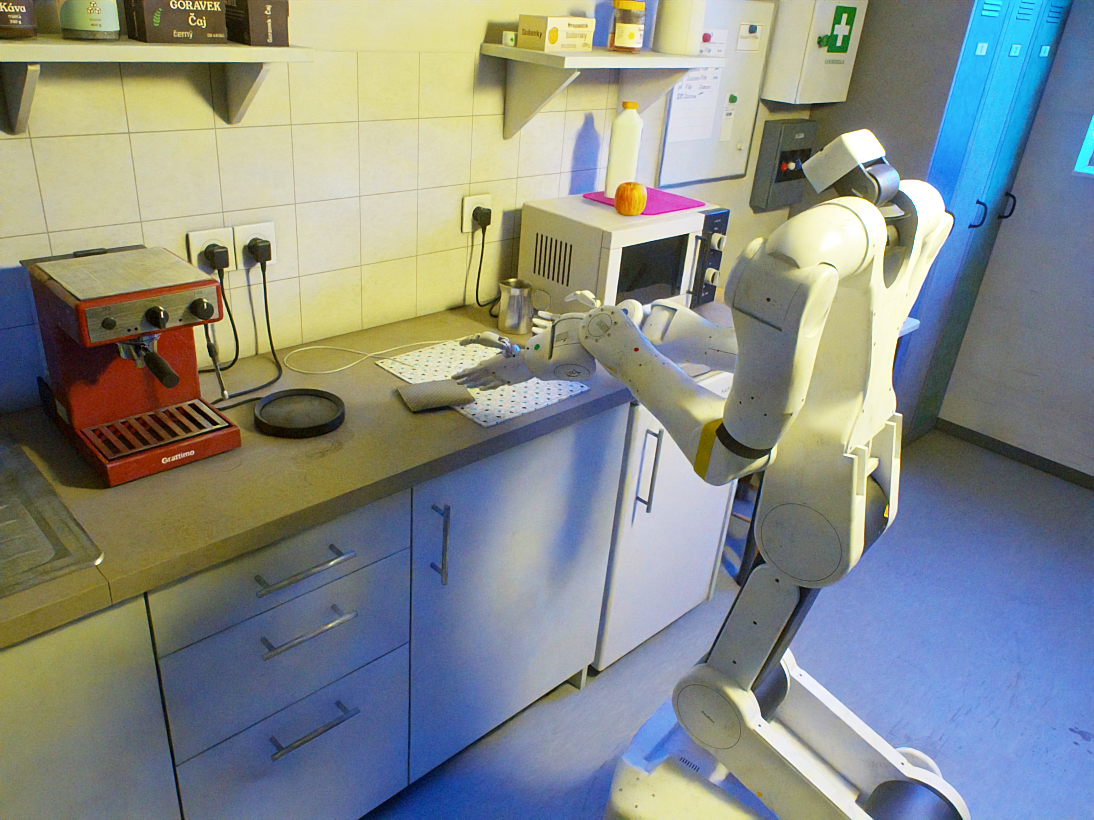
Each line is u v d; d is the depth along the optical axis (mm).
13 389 1447
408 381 1683
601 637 2171
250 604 1302
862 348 1156
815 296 966
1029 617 2623
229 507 1258
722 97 2511
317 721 1510
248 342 1726
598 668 2216
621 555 2059
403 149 1811
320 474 1358
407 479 1401
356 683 1546
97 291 1193
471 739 1892
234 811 1449
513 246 2147
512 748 2023
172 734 1291
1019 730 2200
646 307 2037
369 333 1899
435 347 1847
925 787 1446
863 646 2444
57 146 1356
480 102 1905
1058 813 1977
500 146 1994
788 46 2538
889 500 1318
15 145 1315
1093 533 3091
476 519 1609
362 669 1543
